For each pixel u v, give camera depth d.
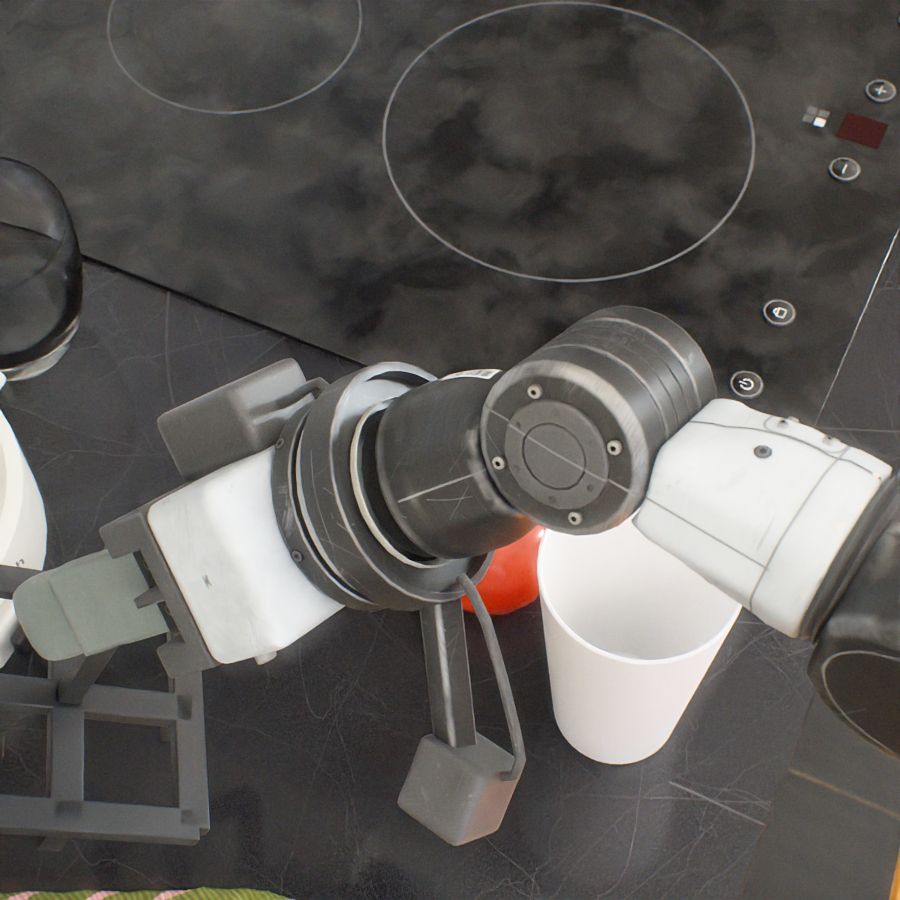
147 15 0.941
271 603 0.422
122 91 0.909
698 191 0.867
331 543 0.417
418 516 0.411
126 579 0.476
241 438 0.448
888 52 0.921
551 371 0.373
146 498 0.771
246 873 0.673
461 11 0.942
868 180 0.870
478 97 0.905
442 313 0.825
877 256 0.842
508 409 0.383
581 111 0.899
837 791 1.626
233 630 0.430
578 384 0.370
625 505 0.377
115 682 0.720
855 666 0.356
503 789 0.444
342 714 0.711
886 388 0.803
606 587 0.676
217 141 0.889
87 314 0.830
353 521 0.413
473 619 0.735
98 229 0.855
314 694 0.716
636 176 0.873
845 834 1.603
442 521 0.409
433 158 0.881
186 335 0.823
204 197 0.867
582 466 0.376
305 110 0.901
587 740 0.675
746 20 0.936
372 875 0.673
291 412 0.460
